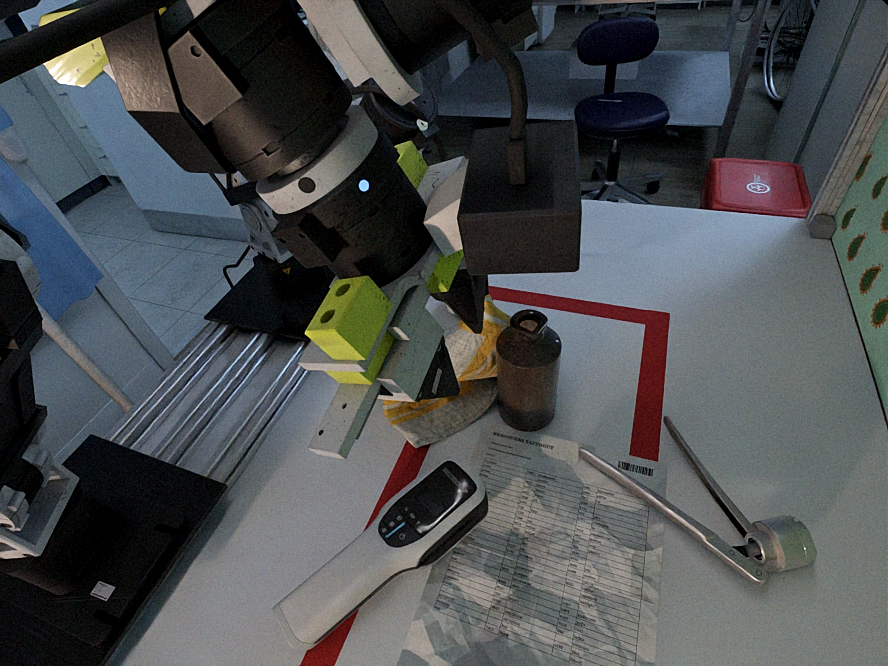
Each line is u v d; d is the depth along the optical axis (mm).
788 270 703
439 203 207
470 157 202
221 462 555
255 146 171
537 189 178
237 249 2427
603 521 479
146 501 506
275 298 729
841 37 1597
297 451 583
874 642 380
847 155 676
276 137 170
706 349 617
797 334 616
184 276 2313
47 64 157
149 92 147
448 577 459
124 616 431
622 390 589
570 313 694
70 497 445
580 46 1964
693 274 722
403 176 211
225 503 544
